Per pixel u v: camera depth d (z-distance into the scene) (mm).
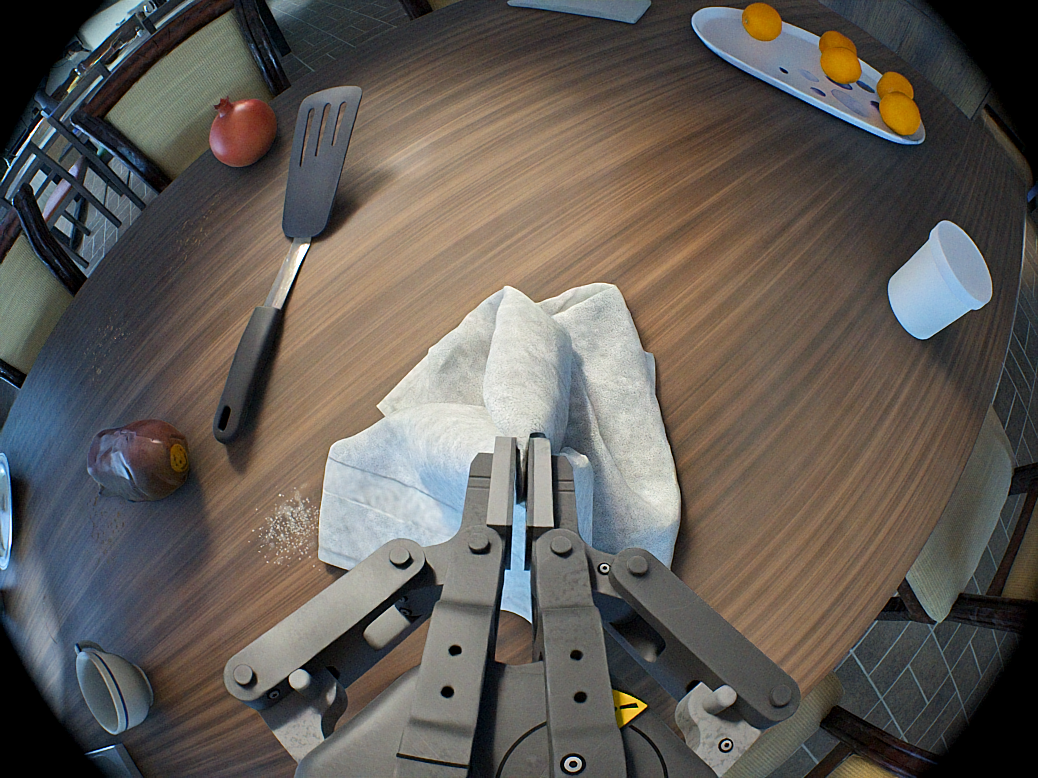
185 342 328
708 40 381
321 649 73
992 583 331
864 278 277
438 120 370
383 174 354
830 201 302
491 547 99
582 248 307
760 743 385
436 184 341
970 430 225
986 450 443
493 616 84
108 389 329
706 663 72
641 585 90
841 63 311
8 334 446
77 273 541
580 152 337
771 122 337
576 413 249
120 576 265
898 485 227
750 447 252
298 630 76
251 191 377
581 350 271
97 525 283
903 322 258
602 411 260
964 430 227
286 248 341
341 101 314
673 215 309
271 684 64
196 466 289
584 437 240
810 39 383
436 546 104
